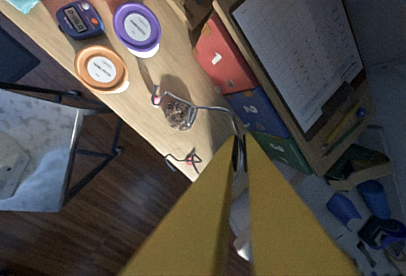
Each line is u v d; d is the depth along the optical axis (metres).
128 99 0.328
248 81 0.249
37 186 0.409
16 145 0.373
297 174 0.442
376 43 0.283
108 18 0.290
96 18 0.272
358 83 0.302
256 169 0.056
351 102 0.282
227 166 0.061
